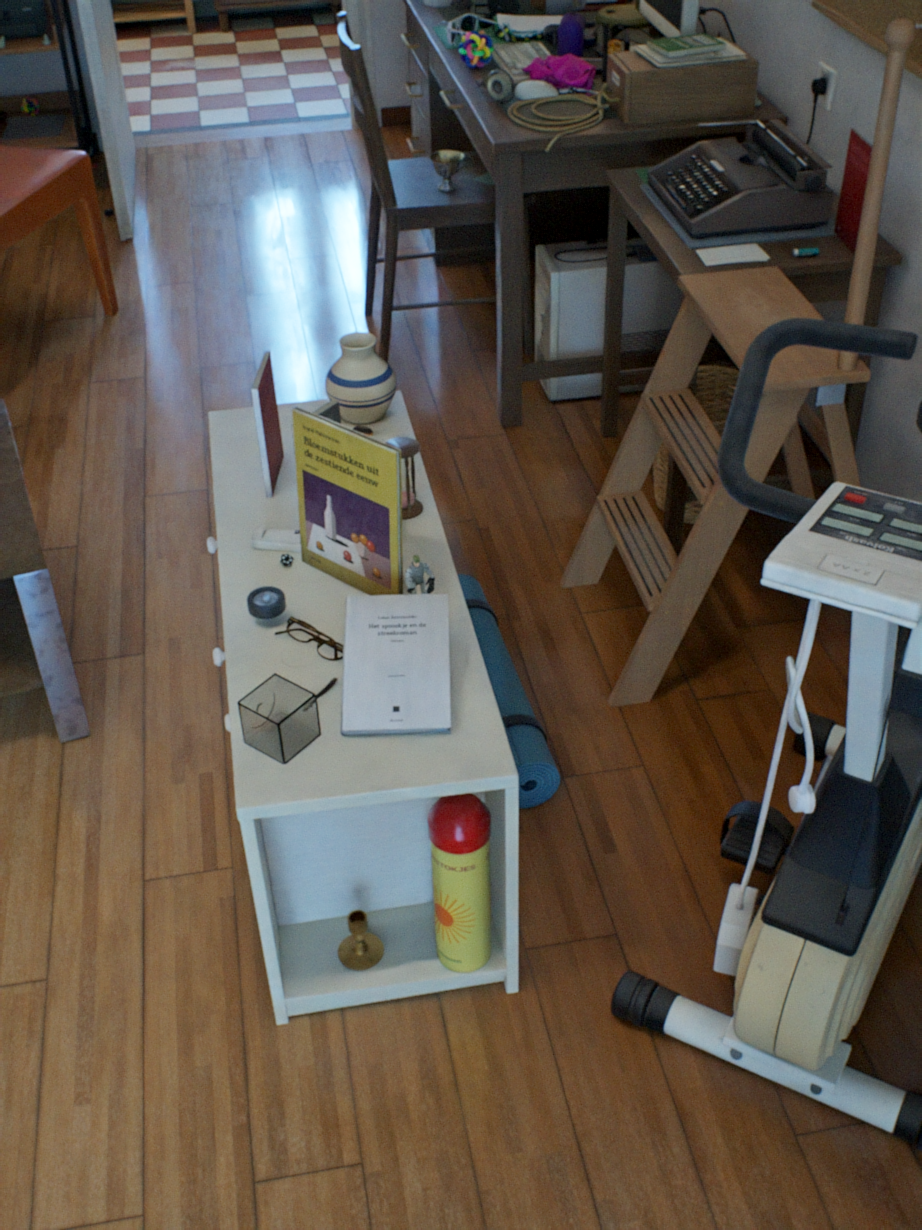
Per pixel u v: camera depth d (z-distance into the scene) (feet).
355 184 16.206
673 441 8.427
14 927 7.465
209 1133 6.452
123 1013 7.002
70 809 8.165
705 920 7.380
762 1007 5.993
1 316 13.600
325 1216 6.113
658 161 10.458
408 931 7.135
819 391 7.656
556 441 11.393
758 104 10.467
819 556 4.216
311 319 13.347
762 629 9.349
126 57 20.717
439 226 11.829
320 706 6.468
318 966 6.972
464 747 6.220
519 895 7.553
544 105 10.656
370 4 16.848
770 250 8.910
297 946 7.076
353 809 6.766
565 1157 6.308
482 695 6.500
